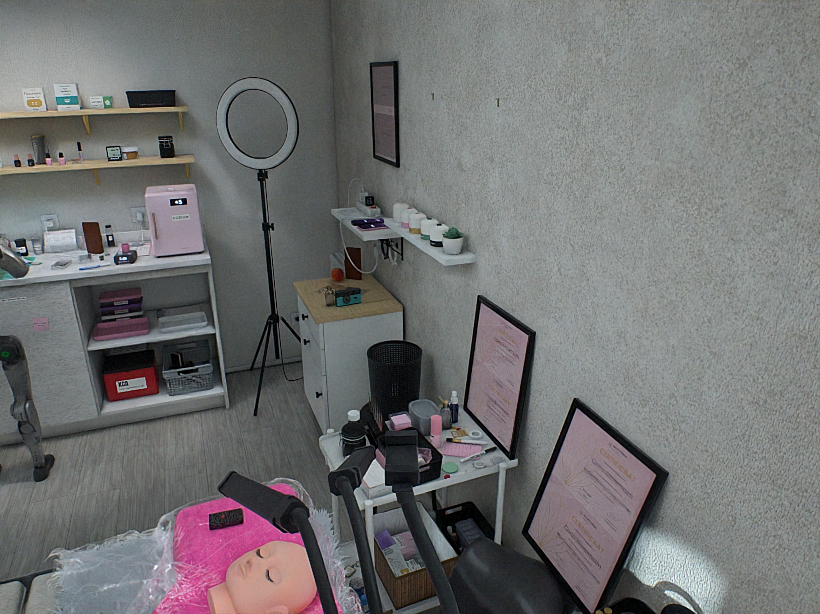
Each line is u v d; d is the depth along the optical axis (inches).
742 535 42.92
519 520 76.27
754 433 40.90
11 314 108.24
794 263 36.48
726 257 41.27
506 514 79.62
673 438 48.46
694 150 42.61
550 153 59.39
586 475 57.56
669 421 48.65
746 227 39.41
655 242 47.53
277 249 142.24
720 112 40.06
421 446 72.64
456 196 81.18
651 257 48.18
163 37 118.78
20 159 116.73
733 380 42.06
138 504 102.12
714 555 45.72
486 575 59.45
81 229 122.81
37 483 107.04
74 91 112.03
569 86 55.07
